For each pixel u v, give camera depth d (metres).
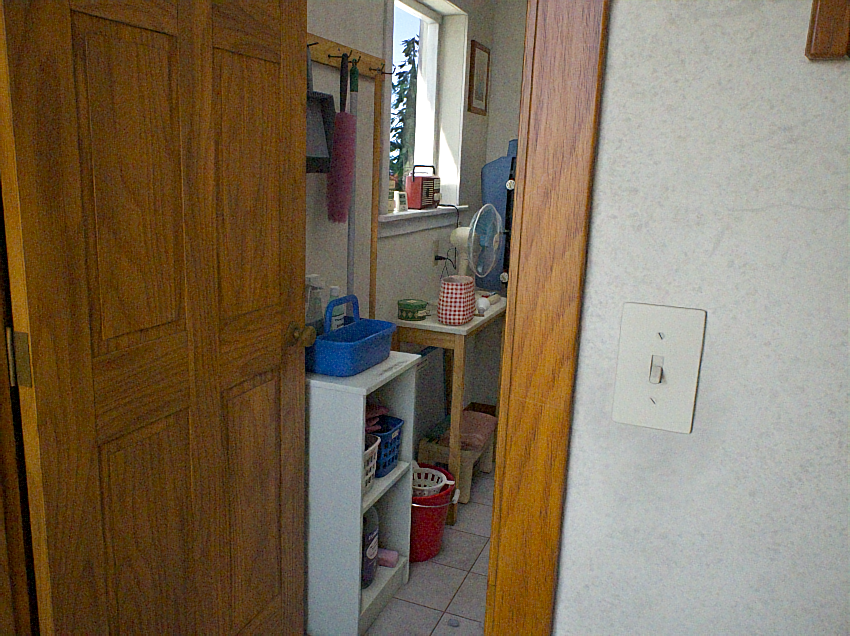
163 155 1.304
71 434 1.182
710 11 0.563
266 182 1.618
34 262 1.077
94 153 1.158
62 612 1.209
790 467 0.604
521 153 0.641
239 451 1.645
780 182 0.567
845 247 0.558
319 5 2.030
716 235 0.592
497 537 0.723
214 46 1.398
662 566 0.663
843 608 0.609
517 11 3.499
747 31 0.556
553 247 0.630
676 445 0.637
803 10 0.539
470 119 3.391
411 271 2.923
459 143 3.274
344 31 2.180
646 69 0.588
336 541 1.998
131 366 1.291
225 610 1.675
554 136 0.612
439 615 2.219
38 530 1.164
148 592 1.409
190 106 1.354
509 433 0.680
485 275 3.117
